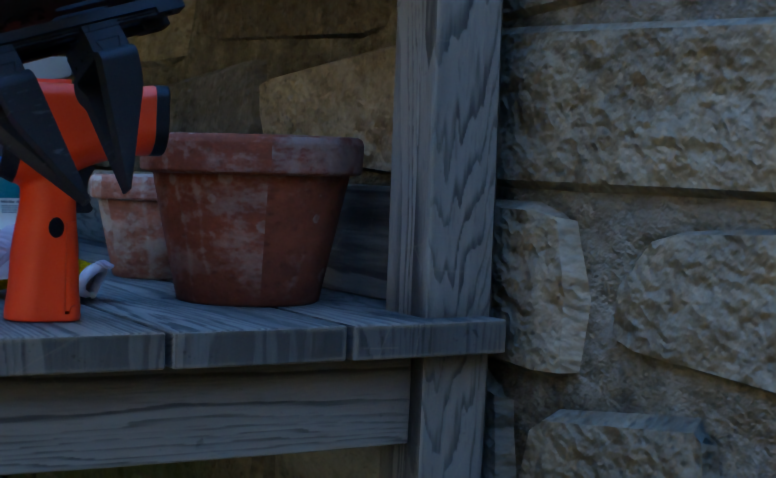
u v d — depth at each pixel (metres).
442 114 0.848
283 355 0.787
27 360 0.714
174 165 0.870
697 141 0.739
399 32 0.878
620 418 0.805
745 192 0.712
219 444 0.808
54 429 0.757
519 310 0.882
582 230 0.843
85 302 0.891
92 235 1.505
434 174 0.849
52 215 0.770
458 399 0.873
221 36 1.307
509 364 0.911
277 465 1.193
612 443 0.802
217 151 0.857
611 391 0.819
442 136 0.849
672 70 0.755
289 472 1.172
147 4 0.675
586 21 0.836
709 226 0.745
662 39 0.764
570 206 0.853
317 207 0.892
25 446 0.750
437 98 0.845
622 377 0.811
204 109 1.328
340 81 1.082
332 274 1.019
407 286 0.873
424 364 0.859
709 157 0.732
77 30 0.658
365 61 1.048
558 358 0.850
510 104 0.890
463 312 0.869
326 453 1.110
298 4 1.160
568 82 0.838
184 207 0.885
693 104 0.739
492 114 0.866
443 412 0.868
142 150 0.790
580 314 0.840
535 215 0.868
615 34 0.801
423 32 0.853
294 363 0.792
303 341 0.793
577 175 0.835
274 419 0.824
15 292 0.772
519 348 0.885
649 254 0.781
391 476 0.892
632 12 0.798
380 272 0.958
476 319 0.857
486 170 0.867
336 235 1.013
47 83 0.763
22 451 0.749
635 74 0.783
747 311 0.709
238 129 1.259
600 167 0.815
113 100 0.652
